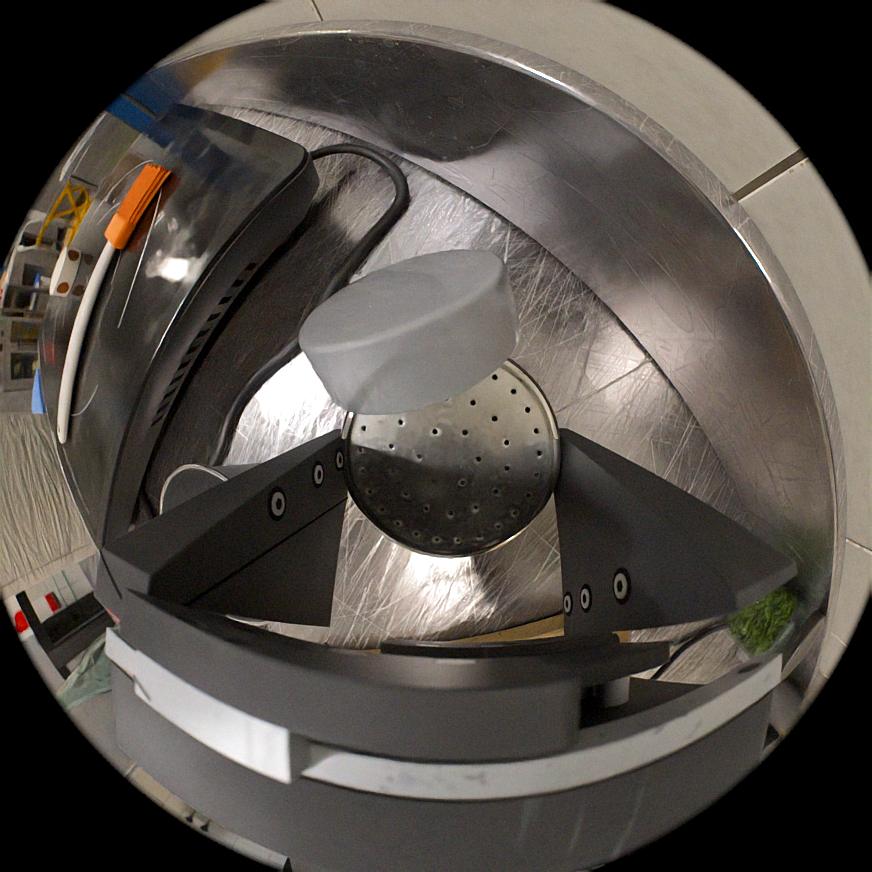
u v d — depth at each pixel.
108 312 0.097
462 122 0.080
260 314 0.153
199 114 0.077
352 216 0.143
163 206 0.088
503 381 0.097
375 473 0.104
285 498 0.069
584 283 0.139
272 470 0.072
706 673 0.163
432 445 0.101
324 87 0.084
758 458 0.098
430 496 0.103
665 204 0.056
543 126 0.061
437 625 0.168
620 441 0.147
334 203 0.142
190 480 0.103
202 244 0.089
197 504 0.050
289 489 0.071
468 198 0.137
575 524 0.084
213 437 0.165
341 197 0.142
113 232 0.080
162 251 0.091
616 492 0.060
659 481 0.058
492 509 0.102
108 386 0.102
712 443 0.137
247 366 0.157
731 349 0.078
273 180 0.084
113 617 0.227
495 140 0.082
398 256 0.145
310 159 0.087
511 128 0.071
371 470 0.104
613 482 0.062
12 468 0.080
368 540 0.164
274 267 0.149
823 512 0.054
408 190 0.135
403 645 0.059
